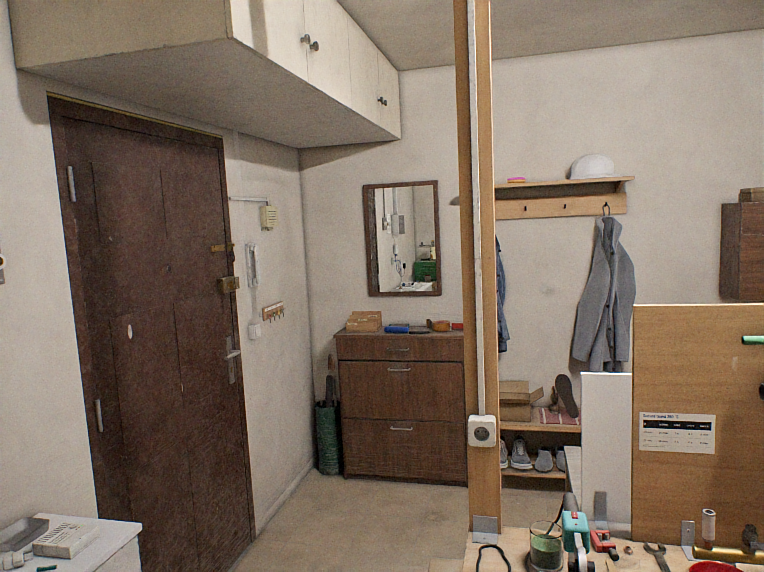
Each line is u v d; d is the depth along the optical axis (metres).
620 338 3.085
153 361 2.144
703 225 3.081
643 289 3.202
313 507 3.227
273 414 3.168
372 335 3.349
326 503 3.265
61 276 1.720
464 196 1.387
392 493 3.344
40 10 1.529
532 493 3.262
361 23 2.514
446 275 3.469
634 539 1.422
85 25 1.501
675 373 1.344
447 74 3.304
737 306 1.291
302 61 1.856
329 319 3.701
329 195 3.584
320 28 2.033
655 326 1.340
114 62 1.565
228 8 1.398
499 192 3.323
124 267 2.000
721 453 1.343
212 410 2.552
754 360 1.298
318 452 3.658
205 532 2.473
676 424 1.359
